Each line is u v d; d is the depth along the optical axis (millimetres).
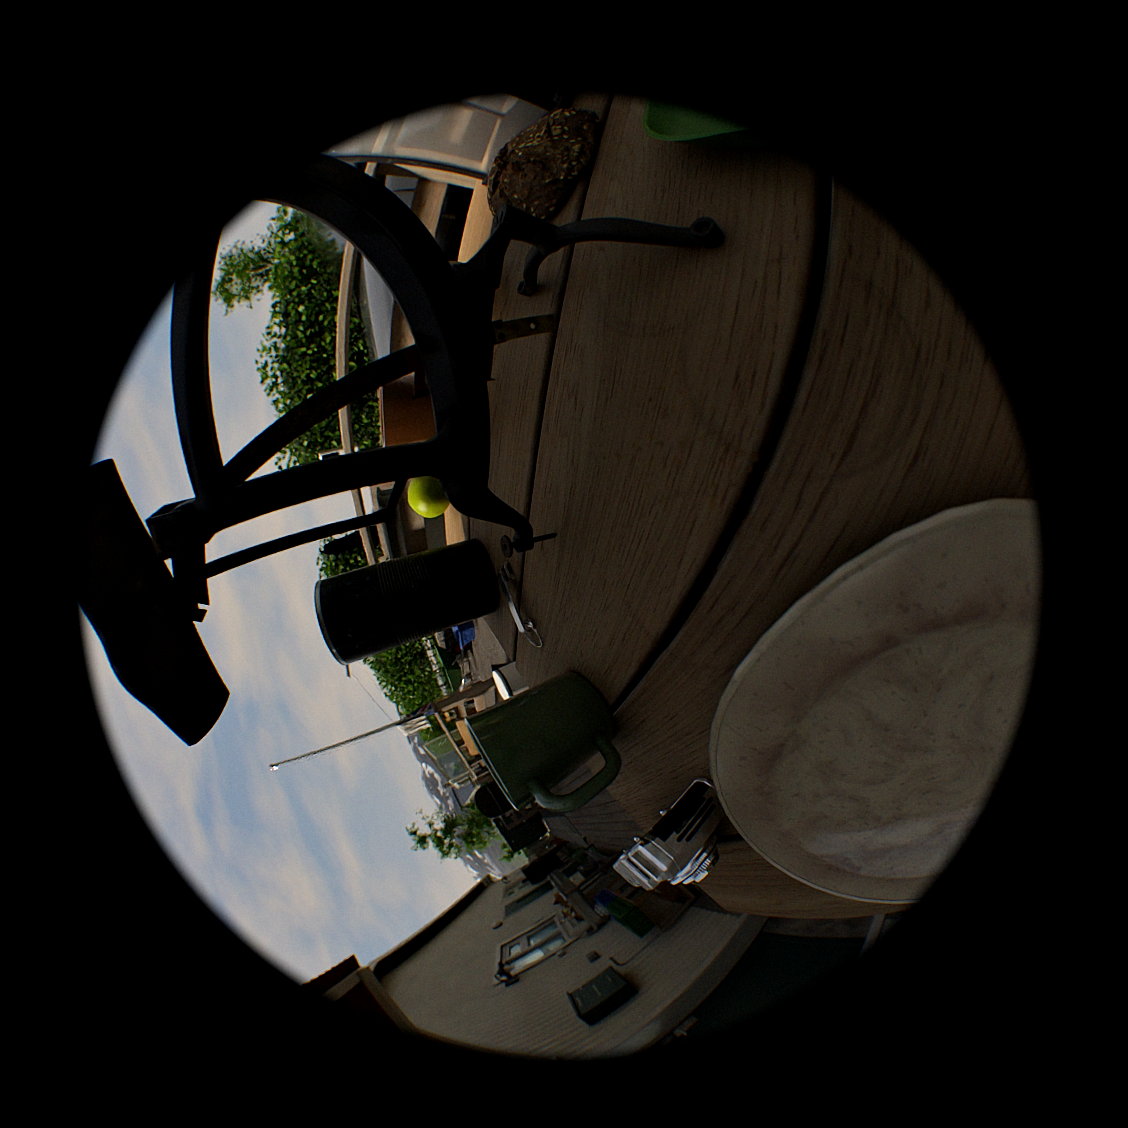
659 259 61
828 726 60
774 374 56
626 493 125
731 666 100
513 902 2838
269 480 60
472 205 125
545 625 233
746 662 76
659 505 112
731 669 101
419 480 318
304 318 987
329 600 201
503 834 5753
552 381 140
